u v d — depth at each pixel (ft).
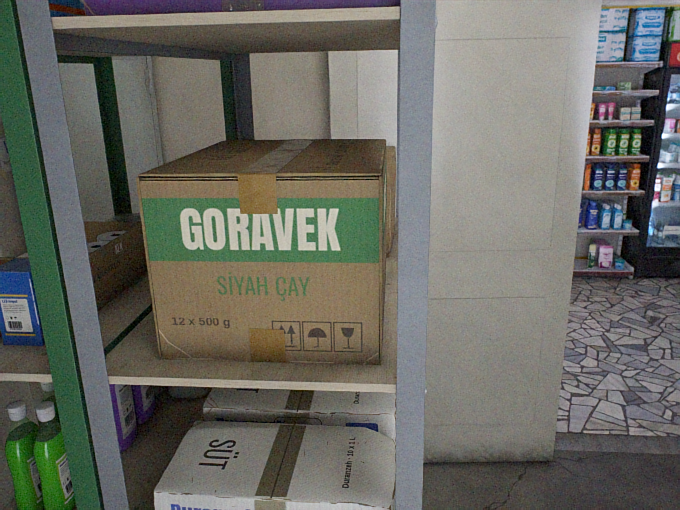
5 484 5.923
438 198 7.855
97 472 2.676
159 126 8.407
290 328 2.527
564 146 7.649
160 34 2.452
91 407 2.537
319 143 3.294
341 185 2.313
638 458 9.192
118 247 3.413
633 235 17.141
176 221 2.420
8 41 2.087
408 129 2.055
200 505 2.889
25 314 2.742
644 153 16.435
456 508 8.219
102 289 3.231
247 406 3.626
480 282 8.232
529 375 8.669
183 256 2.466
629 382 11.412
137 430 4.498
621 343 13.029
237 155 2.869
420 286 2.230
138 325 2.999
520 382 8.705
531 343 8.509
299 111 8.162
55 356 2.474
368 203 2.326
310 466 3.057
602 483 8.655
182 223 2.420
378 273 2.412
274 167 2.464
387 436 3.360
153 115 7.952
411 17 1.943
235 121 4.935
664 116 15.478
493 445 9.053
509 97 7.452
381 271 2.407
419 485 2.507
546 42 7.250
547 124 7.554
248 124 5.003
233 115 4.882
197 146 8.446
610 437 9.728
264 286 2.475
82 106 6.128
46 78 2.116
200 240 2.436
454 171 7.743
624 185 16.254
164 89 8.238
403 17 1.945
